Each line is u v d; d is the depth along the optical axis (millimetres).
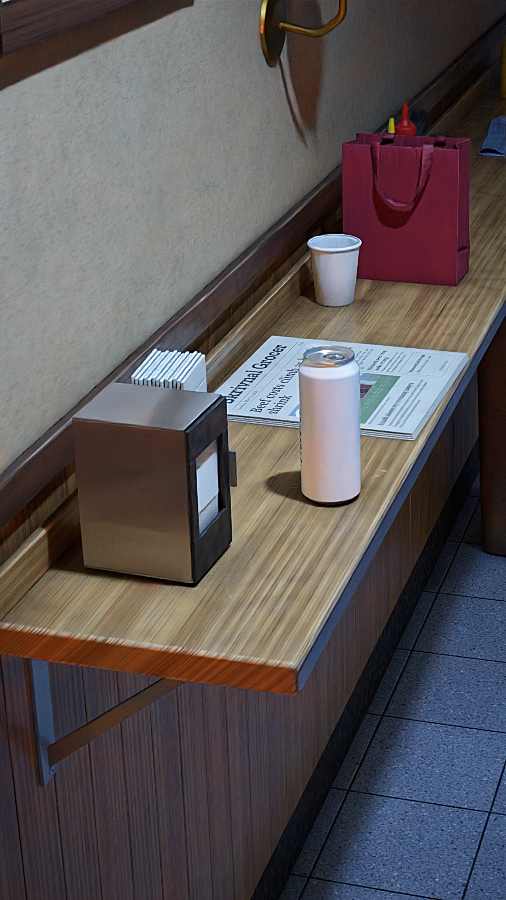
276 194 2418
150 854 2155
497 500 3884
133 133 1870
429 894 2807
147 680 2083
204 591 1639
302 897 2811
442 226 2480
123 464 1620
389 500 1825
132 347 1929
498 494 3876
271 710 2653
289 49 2412
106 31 1770
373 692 3385
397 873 2862
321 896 2812
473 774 3128
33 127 1621
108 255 1834
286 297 2421
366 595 3238
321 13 2556
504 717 3305
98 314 1822
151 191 1940
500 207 2916
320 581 1650
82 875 1931
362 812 3029
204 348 2174
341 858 2906
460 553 3970
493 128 3470
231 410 2052
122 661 1561
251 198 2306
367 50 2850
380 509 1800
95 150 1772
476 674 3459
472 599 3758
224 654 1527
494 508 3895
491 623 3655
